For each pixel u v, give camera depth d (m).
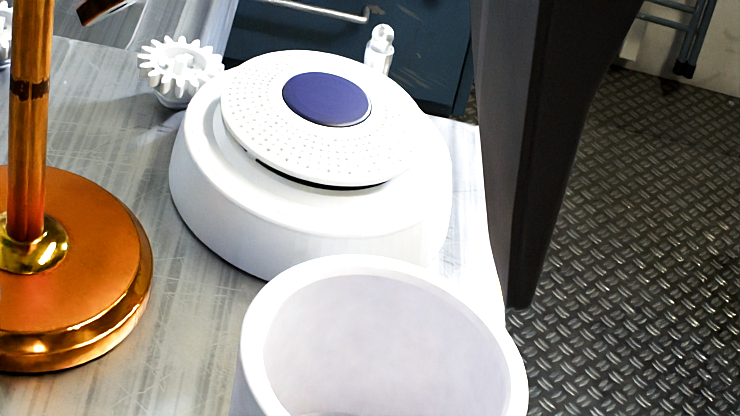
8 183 0.360
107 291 0.369
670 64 2.592
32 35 0.331
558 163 0.120
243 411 0.271
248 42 2.009
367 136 0.420
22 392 0.345
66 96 0.465
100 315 0.361
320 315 0.309
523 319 1.874
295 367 0.315
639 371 1.836
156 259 0.404
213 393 0.363
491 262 0.443
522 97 0.117
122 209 0.400
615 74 2.565
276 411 0.261
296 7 1.924
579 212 2.133
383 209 0.414
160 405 0.355
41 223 0.371
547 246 0.128
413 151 0.425
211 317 0.389
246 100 0.423
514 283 0.131
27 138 0.350
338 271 0.303
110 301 0.366
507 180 0.126
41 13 0.327
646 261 2.063
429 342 0.313
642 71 2.605
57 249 0.374
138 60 0.467
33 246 0.369
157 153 0.450
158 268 0.401
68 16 0.843
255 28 1.994
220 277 0.405
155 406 0.354
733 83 2.608
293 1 1.926
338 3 1.964
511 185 0.125
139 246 0.388
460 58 2.009
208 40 0.620
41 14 0.327
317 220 0.401
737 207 2.267
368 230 0.404
